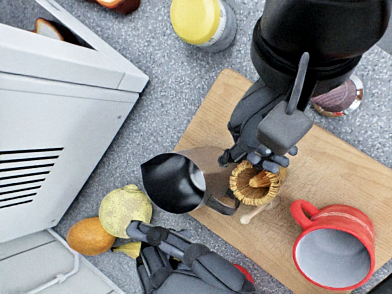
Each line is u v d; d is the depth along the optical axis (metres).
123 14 0.480
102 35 0.501
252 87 0.243
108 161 0.559
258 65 0.197
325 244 0.434
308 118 0.135
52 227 0.643
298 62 0.187
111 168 0.560
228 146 0.452
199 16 0.381
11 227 0.522
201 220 0.498
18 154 0.411
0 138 0.375
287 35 0.165
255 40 0.195
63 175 0.507
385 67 0.385
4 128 0.368
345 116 0.411
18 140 0.394
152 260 0.214
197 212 0.497
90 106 0.432
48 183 0.497
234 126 0.271
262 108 0.233
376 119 0.400
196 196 0.462
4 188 0.441
